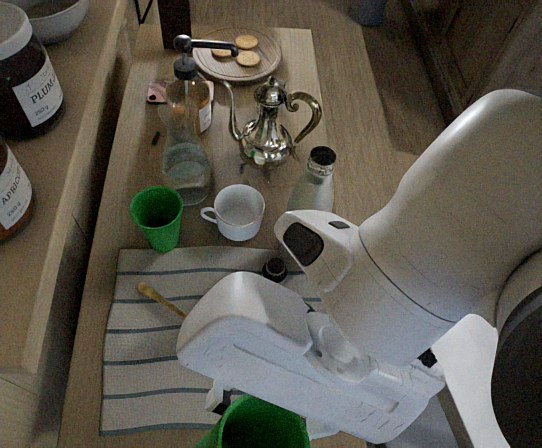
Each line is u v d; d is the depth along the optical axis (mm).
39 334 318
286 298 310
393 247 247
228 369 304
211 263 750
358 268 260
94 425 604
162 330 683
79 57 459
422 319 246
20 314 309
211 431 348
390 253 247
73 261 828
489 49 1850
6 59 371
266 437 380
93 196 945
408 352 261
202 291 723
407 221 244
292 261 739
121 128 897
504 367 169
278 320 284
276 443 372
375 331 255
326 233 283
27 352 298
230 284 299
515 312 185
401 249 244
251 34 1064
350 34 2546
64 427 599
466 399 675
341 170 1990
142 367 651
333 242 276
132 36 1261
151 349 667
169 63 1013
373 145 2086
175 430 609
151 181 832
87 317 686
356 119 2170
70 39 474
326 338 311
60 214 359
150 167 849
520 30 1619
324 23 2586
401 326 249
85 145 417
